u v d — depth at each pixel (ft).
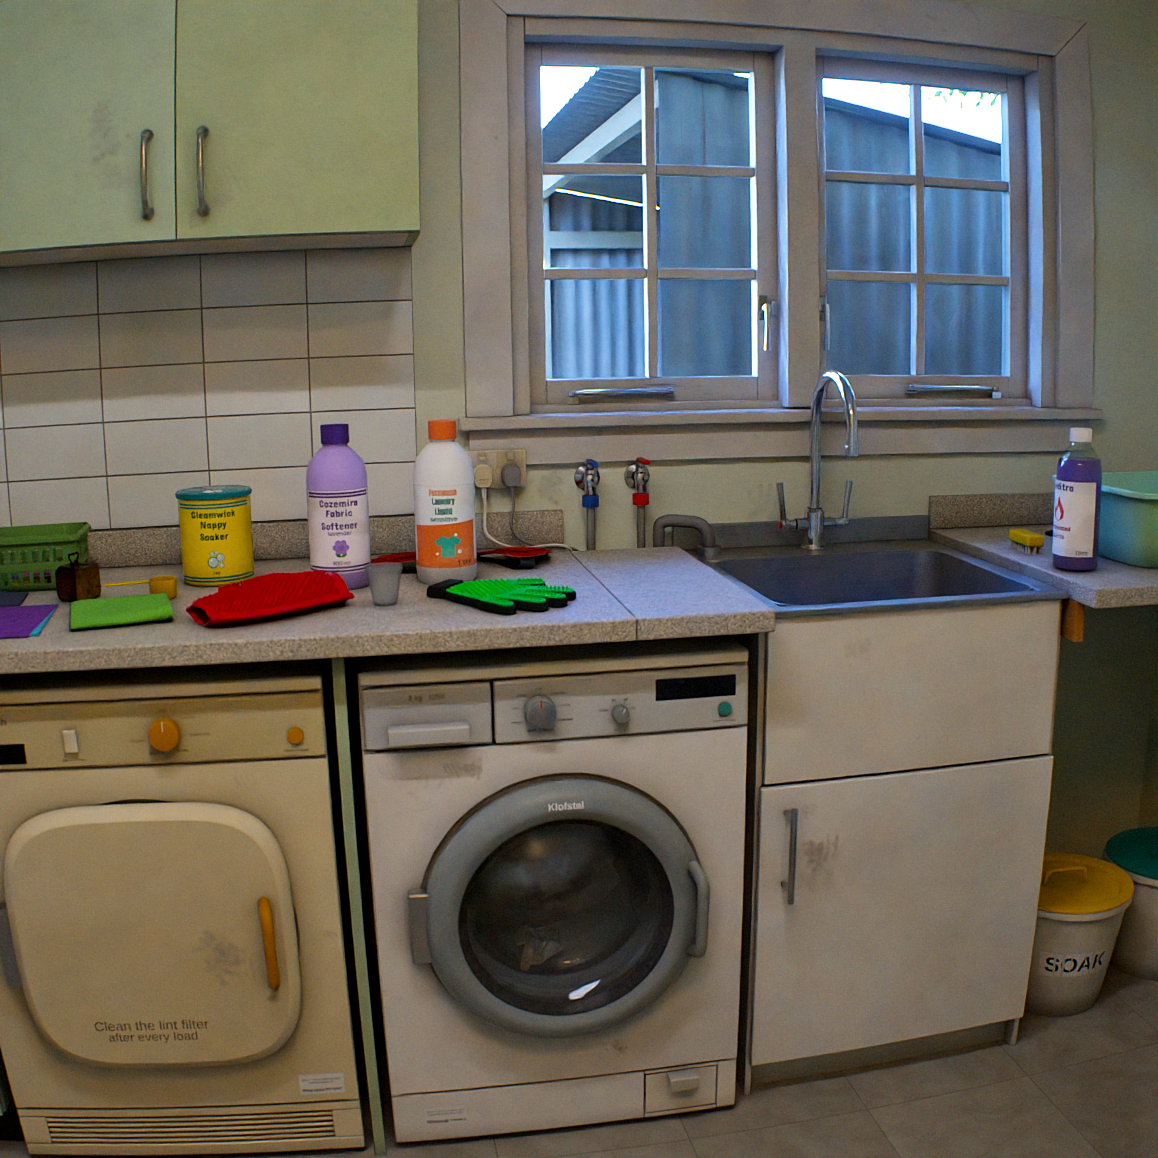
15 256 6.352
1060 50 8.005
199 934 5.913
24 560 7.151
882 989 6.966
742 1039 7.010
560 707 6.156
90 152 6.089
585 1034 6.396
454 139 7.471
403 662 6.132
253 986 6.015
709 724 6.318
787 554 7.972
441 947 6.135
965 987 7.081
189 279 7.319
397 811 6.117
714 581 6.825
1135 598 6.495
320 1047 6.271
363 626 5.896
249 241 6.579
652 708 6.245
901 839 6.789
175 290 7.316
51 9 5.889
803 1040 6.933
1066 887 7.721
